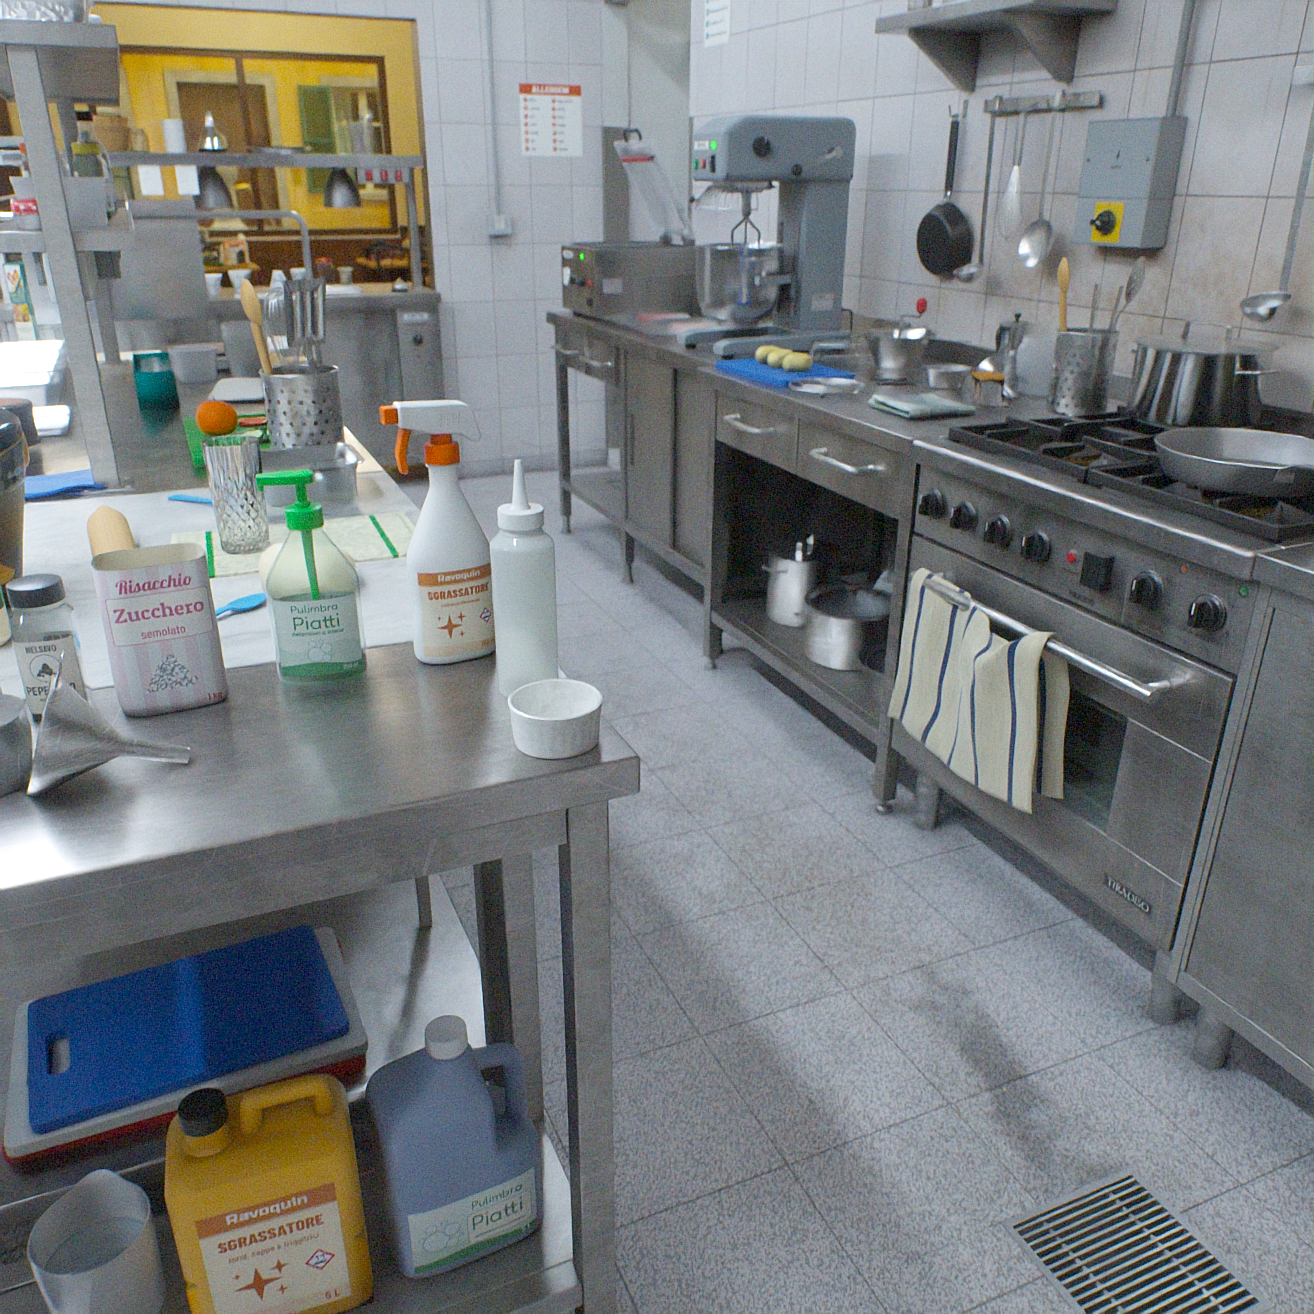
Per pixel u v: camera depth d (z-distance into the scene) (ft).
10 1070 4.890
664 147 17.496
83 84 8.020
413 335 16.640
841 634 9.355
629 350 12.004
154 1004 5.191
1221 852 5.625
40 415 7.847
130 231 5.758
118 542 4.603
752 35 12.687
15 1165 4.560
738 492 10.995
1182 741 5.728
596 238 17.597
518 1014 4.689
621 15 16.425
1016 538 6.653
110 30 5.282
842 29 11.138
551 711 3.457
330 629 3.651
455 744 3.338
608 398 18.564
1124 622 5.981
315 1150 3.817
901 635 7.978
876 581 11.614
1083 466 6.287
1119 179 8.035
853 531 11.736
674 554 11.992
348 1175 3.877
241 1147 3.814
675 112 17.363
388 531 5.302
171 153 14.888
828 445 8.439
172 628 3.422
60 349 9.557
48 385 7.952
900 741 8.100
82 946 2.929
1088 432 7.280
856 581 12.503
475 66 15.981
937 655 7.230
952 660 7.125
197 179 15.519
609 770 3.249
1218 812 5.595
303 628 3.625
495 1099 4.440
